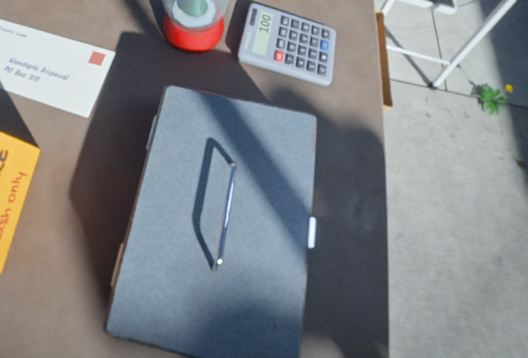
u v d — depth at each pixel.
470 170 1.098
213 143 0.346
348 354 0.322
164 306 0.275
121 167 0.415
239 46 0.481
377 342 0.327
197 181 0.327
